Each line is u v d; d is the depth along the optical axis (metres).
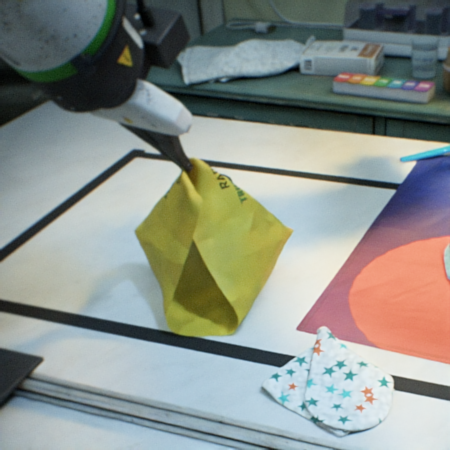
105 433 0.770
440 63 1.566
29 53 0.605
